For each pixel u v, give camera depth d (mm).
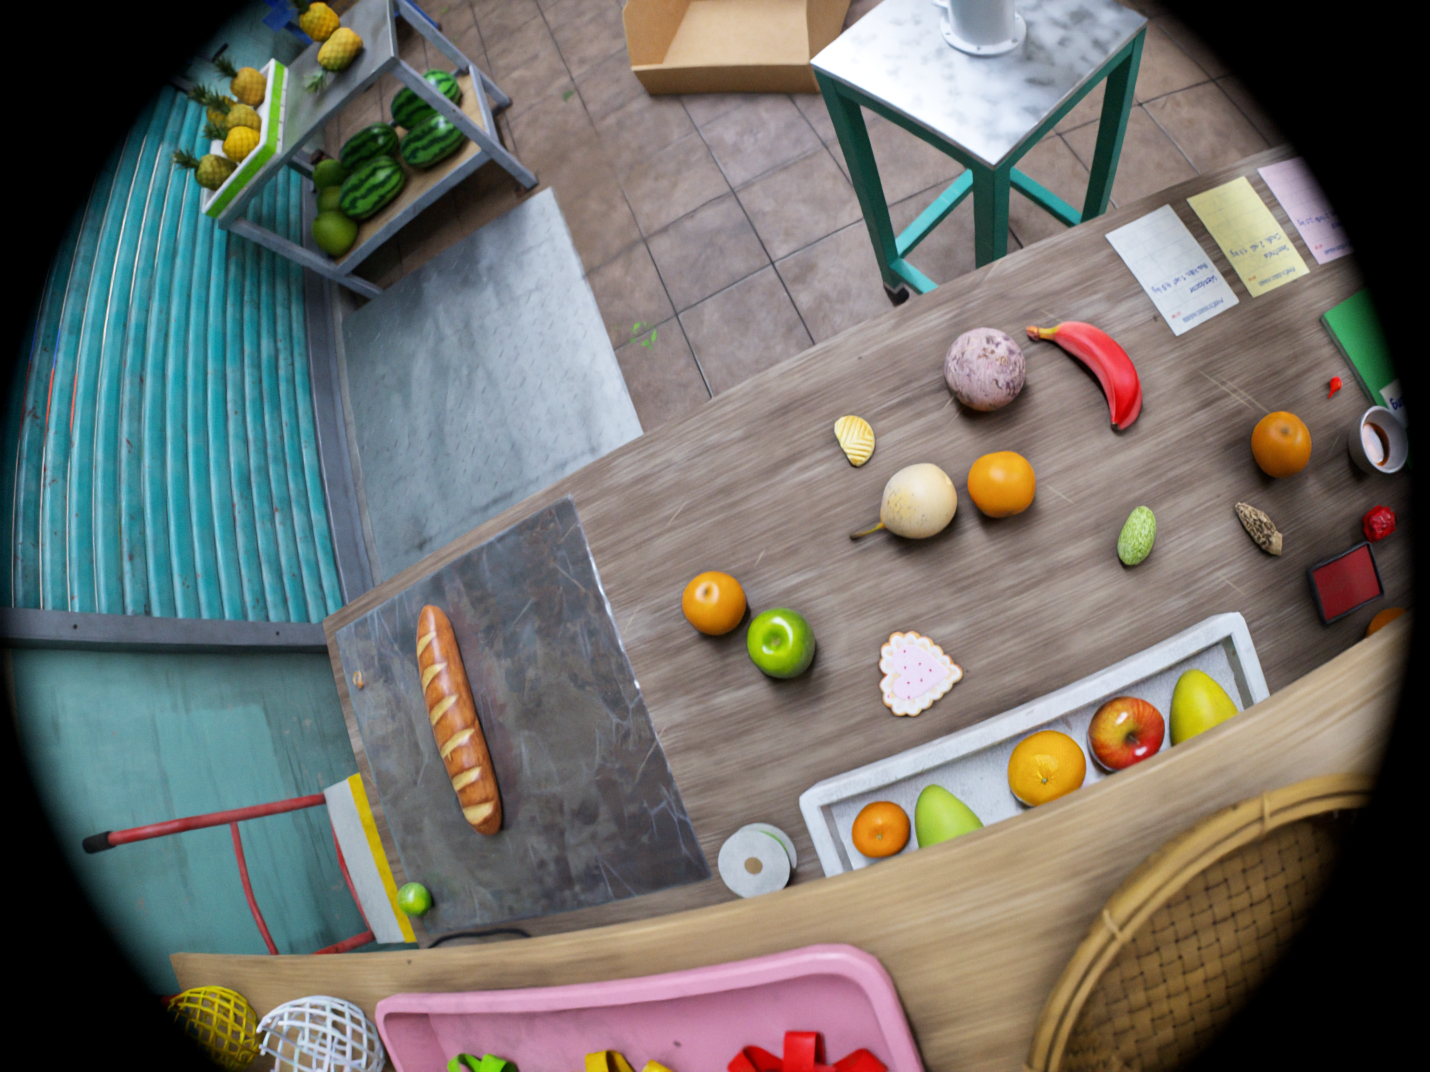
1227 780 243
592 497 869
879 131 1651
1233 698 552
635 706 816
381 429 2086
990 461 636
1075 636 641
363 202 1921
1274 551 554
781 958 277
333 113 1460
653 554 829
